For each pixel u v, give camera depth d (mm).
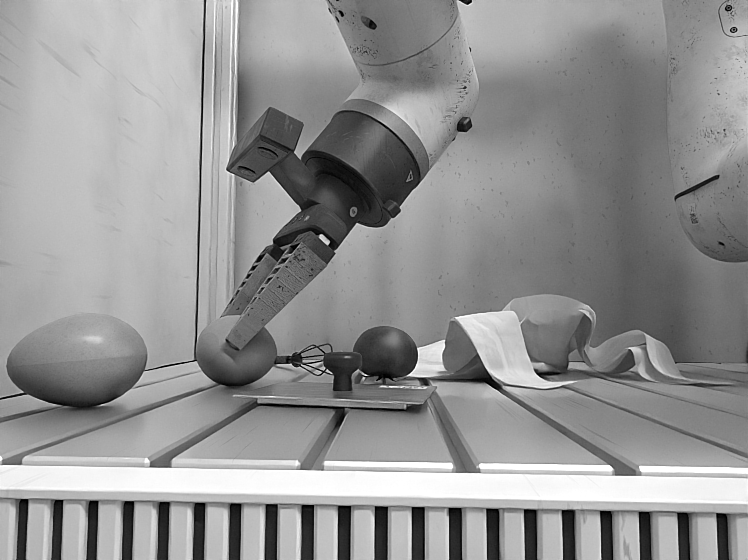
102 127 540
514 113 839
